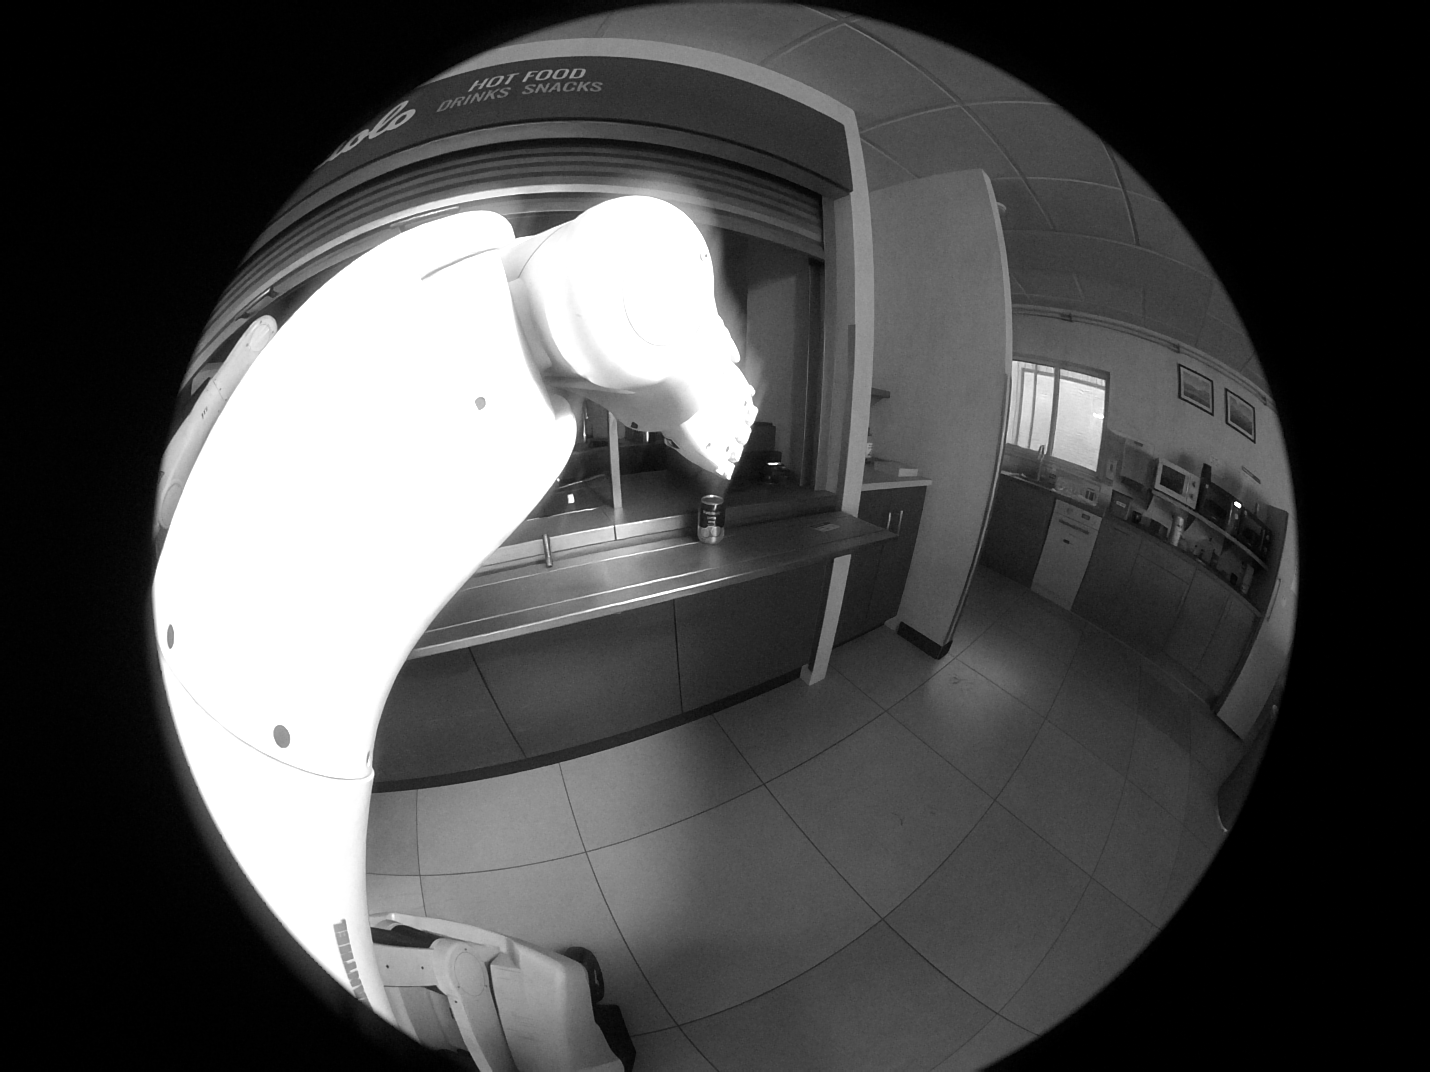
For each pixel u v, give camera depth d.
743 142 0.473
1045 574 2.173
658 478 1.362
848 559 1.338
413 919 0.256
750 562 0.810
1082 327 1.490
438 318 0.051
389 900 0.362
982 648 1.753
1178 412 0.887
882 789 1.049
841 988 0.399
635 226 0.071
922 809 0.941
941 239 0.986
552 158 0.388
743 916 0.662
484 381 0.072
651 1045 0.221
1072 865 0.479
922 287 1.216
